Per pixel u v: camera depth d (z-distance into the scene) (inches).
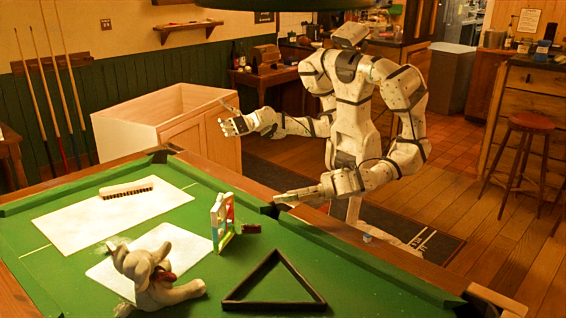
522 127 114.29
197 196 74.36
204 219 67.66
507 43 179.44
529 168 134.18
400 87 59.00
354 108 67.39
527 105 128.78
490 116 137.40
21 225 65.60
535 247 112.04
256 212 69.53
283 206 69.47
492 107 136.07
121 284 53.48
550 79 122.36
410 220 123.47
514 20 188.56
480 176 146.08
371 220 123.35
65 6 119.54
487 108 193.86
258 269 55.25
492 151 140.54
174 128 99.44
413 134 59.62
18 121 119.48
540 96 125.55
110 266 56.65
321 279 54.91
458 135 186.56
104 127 102.48
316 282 54.38
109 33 131.28
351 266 57.33
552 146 127.62
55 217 67.43
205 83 165.20
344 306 50.56
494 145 139.47
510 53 179.26
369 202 132.74
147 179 75.73
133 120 115.79
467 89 212.85
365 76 63.24
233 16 165.40
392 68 61.25
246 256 59.14
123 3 131.67
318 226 63.29
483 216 125.96
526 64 123.64
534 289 97.31
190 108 132.77
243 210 70.24
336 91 68.82
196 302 50.97
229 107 66.65
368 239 59.52
